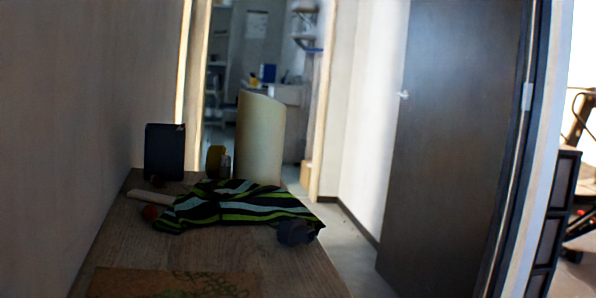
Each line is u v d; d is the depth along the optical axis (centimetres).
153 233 62.4
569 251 296.3
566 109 600.1
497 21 167.4
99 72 56.1
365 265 272.9
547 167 168.8
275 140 85.7
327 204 381.4
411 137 233.1
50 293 37.4
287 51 648.0
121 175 80.2
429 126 216.9
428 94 218.3
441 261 200.8
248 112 83.9
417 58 228.6
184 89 344.1
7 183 27.9
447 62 202.6
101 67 57.0
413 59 232.5
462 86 191.4
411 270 225.7
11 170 28.6
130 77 83.1
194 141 354.0
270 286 51.8
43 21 32.4
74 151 46.5
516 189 167.8
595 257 299.4
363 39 342.5
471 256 179.8
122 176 81.4
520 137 163.2
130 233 61.2
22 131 30.5
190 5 323.7
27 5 28.4
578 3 564.3
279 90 492.6
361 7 349.1
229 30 674.7
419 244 220.3
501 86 166.2
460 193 190.6
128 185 81.6
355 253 289.3
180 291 47.2
